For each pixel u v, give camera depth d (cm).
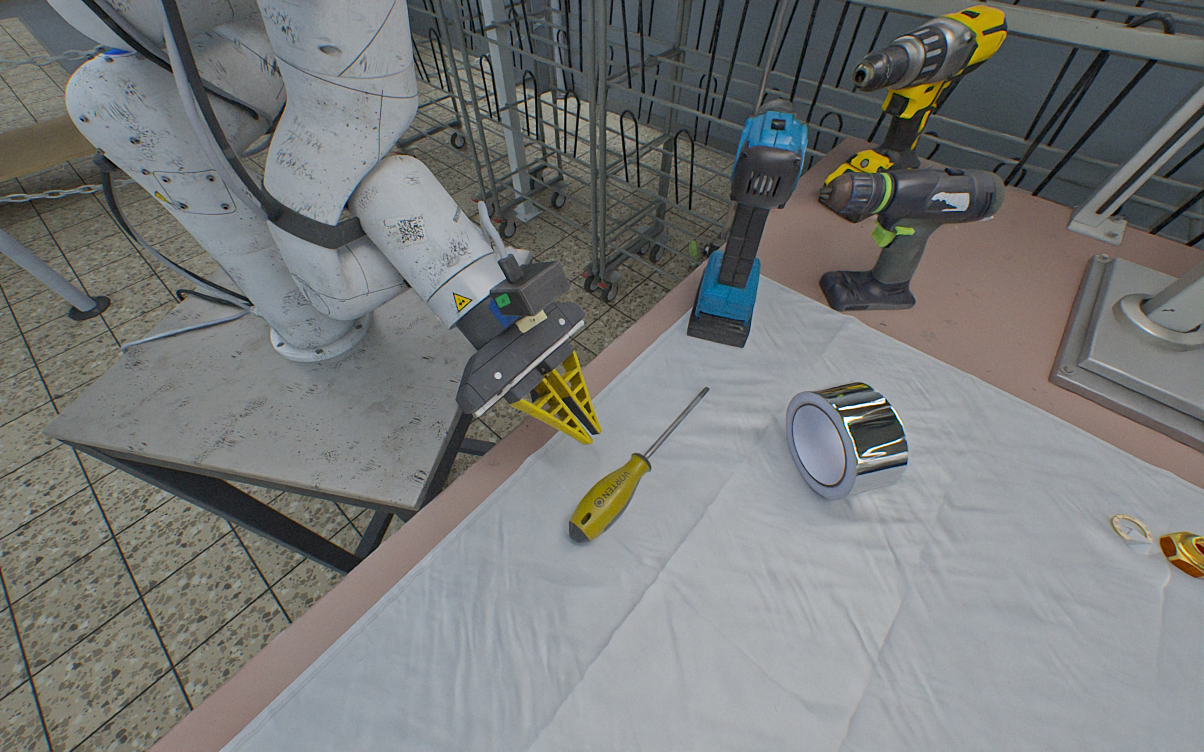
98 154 37.3
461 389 36.6
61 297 195.5
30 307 191.7
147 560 128.9
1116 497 44.5
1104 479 45.6
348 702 34.6
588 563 40.6
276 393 52.7
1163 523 42.7
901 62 53.4
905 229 51.0
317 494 48.9
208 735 33.4
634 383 52.9
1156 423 48.6
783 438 48.4
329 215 31.7
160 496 140.5
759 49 224.7
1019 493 44.7
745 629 37.4
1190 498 44.3
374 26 26.3
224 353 56.4
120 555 129.8
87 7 28.2
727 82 105.0
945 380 53.2
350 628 37.6
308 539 88.5
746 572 40.2
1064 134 172.2
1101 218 69.6
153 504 139.0
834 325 58.6
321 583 125.1
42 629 118.4
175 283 200.9
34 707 108.3
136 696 109.6
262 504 76.2
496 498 44.5
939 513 43.5
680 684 35.2
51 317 188.1
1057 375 52.2
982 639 37.1
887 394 52.0
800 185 79.5
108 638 117.1
